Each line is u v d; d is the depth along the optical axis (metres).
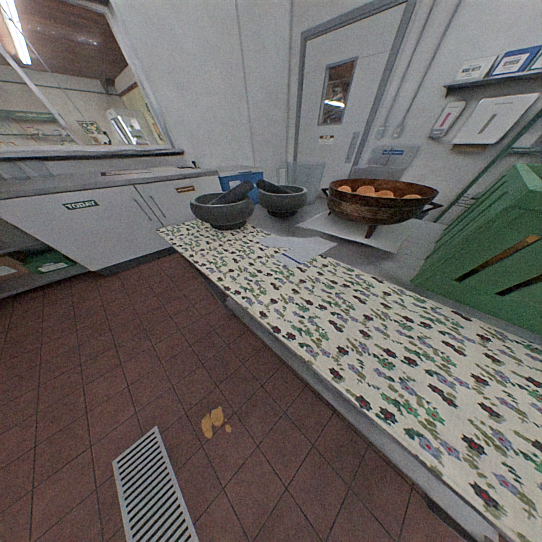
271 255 0.389
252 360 0.860
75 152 1.147
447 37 1.117
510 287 0.229
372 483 0.550
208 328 1.007
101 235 1.152
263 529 0.485
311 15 1.457
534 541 0.110
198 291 1.257
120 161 1.381
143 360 0.860
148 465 0.581
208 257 0.382
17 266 1.123
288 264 0.357
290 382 0.782
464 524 0.391
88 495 0.531
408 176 1.706
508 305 0.231
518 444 0.146
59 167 1.199
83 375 0.804
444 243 0.326
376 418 0.160
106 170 1.361
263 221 0.557
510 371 0.192
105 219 1.113
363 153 1.836
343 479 0.557
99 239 1.158
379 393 0.175
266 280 0.318
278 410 0.700
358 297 0.284
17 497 0.528
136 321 1.046
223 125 1.723
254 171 1.679
